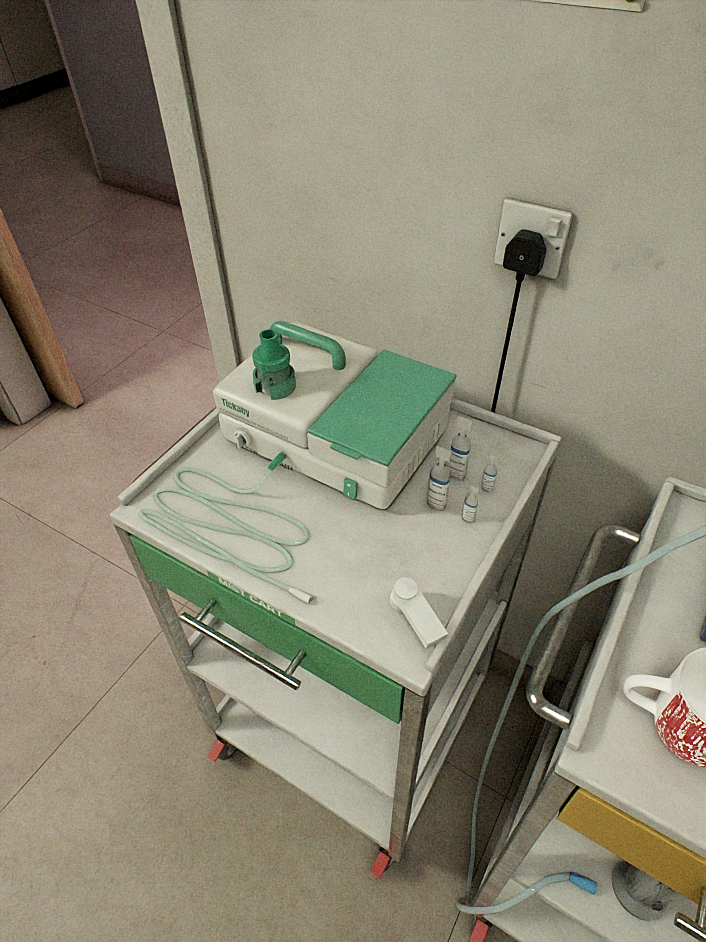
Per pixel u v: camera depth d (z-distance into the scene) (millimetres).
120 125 3155
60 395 2234
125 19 2756
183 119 987
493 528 813
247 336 1258
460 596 747
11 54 4131
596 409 940
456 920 1239
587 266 812
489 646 1320
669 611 730
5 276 1902
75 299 2717
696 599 740
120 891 1280
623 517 1046
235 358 1307
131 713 1516
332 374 860
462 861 1302
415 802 1251
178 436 2146
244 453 910
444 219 874
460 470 851
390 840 1143
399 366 869
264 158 967
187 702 1531
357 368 871
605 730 642
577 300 848
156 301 2699
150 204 3302
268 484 870
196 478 879
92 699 1541
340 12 776
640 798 600
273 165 967
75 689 1559
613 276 803
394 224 920
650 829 610
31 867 1312
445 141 806
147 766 1435
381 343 1081
